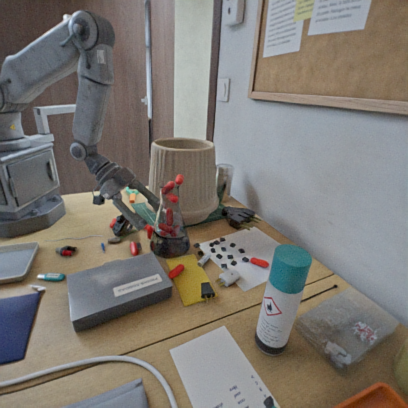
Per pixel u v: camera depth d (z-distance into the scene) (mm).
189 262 583
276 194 780
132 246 601
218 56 976
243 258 604
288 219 745
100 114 517
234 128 949
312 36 565
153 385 335
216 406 316
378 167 487
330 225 610
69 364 347
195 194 685
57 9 1488
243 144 909
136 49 1770
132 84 1853
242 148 918
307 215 675
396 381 353
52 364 350
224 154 1047
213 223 766
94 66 465
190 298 481
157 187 695
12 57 502
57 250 579
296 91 633
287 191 733
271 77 708
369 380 355
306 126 636
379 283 514
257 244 673
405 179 445
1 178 567
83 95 496
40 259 560
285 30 635
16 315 401
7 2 1359
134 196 887
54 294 470
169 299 479
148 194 623
